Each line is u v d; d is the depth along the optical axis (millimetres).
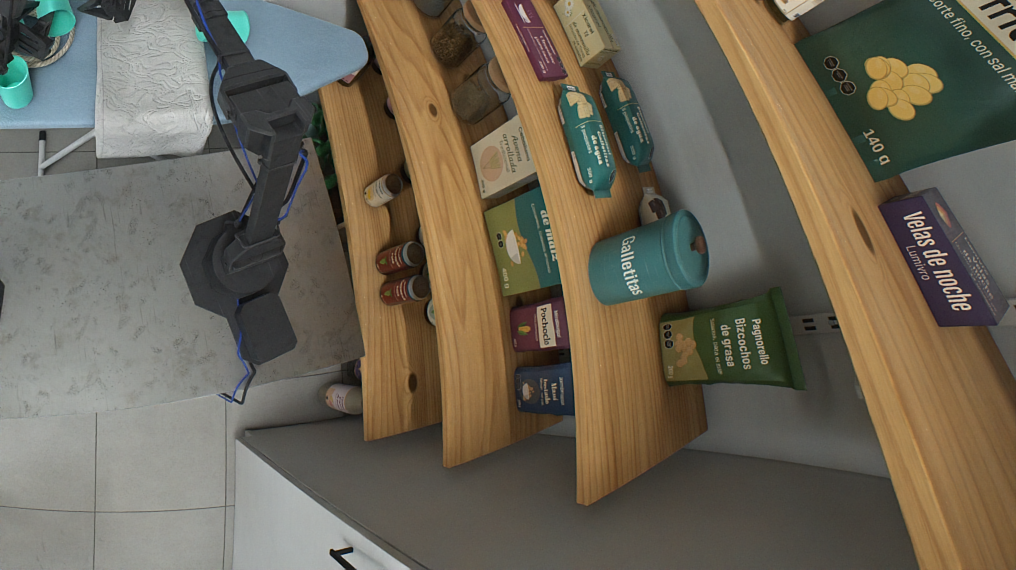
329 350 751
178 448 1320
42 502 1262
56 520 1228
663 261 270
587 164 431
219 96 600
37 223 921
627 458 256
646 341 321
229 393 1391
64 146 1870
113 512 1231
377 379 919
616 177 443
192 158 958
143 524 1200
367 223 1109
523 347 598
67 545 1180
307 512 669
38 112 962
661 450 239
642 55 466
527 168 648
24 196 949
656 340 316
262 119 537
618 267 341
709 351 229
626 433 273
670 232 269
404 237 1076
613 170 401
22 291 861
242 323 757
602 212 425
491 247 730
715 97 314
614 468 257
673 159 396
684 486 189
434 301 717
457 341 660
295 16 1025
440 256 742
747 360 175
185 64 986
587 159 432
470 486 497
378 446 881
